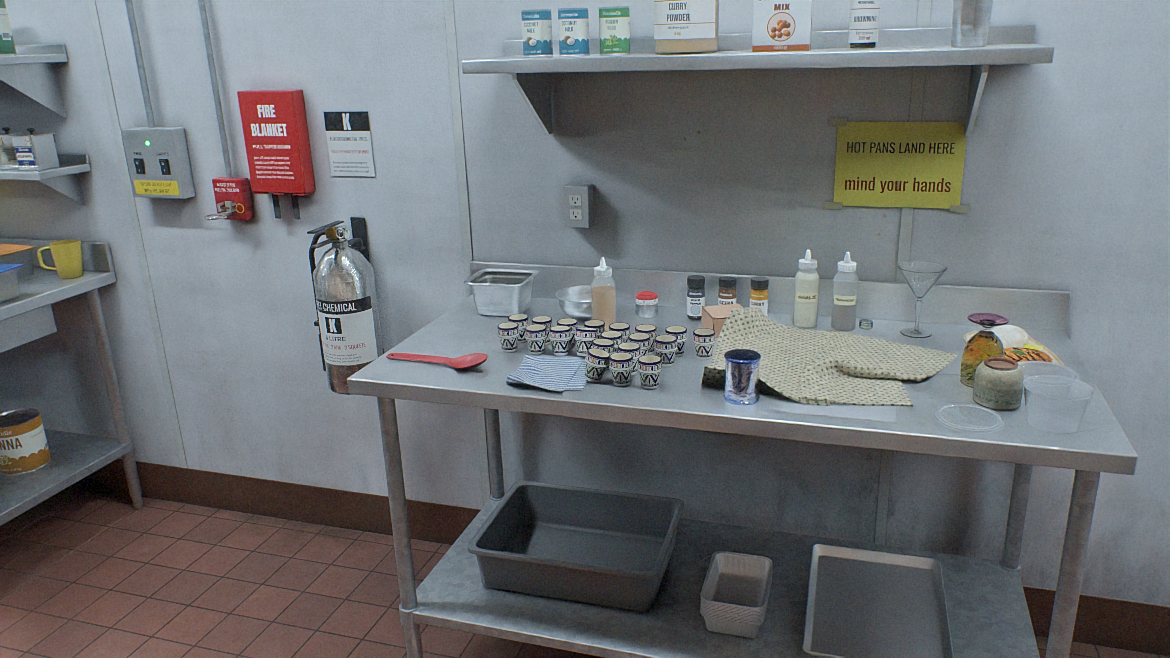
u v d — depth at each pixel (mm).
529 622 2177
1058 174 2070
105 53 2771
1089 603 2369
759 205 2304
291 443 3047
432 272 2664
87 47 2786
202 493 3250
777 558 2405
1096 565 2334
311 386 2942
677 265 2423
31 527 3164
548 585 2248
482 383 1957
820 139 2207
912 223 2203
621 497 2505
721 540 2497
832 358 2000
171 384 3130
